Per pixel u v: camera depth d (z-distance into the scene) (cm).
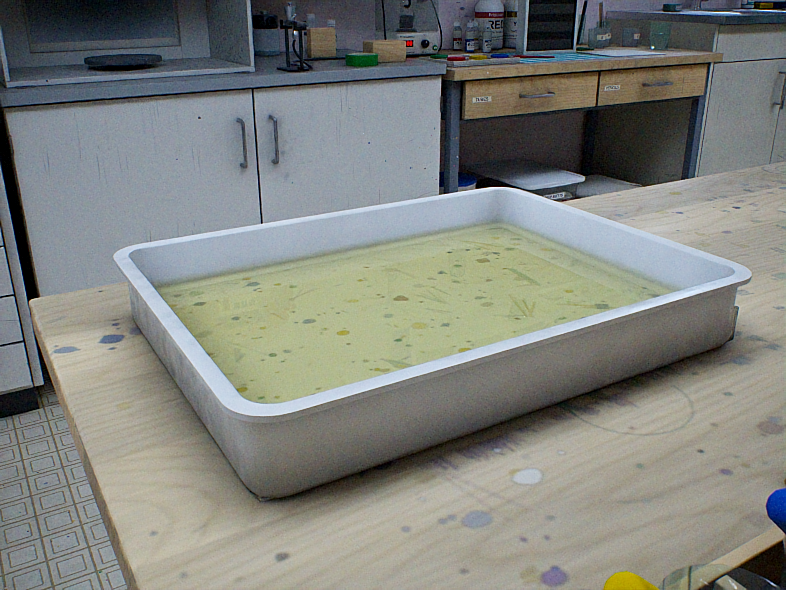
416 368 43.1
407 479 43.4
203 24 228.4
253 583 35.9
